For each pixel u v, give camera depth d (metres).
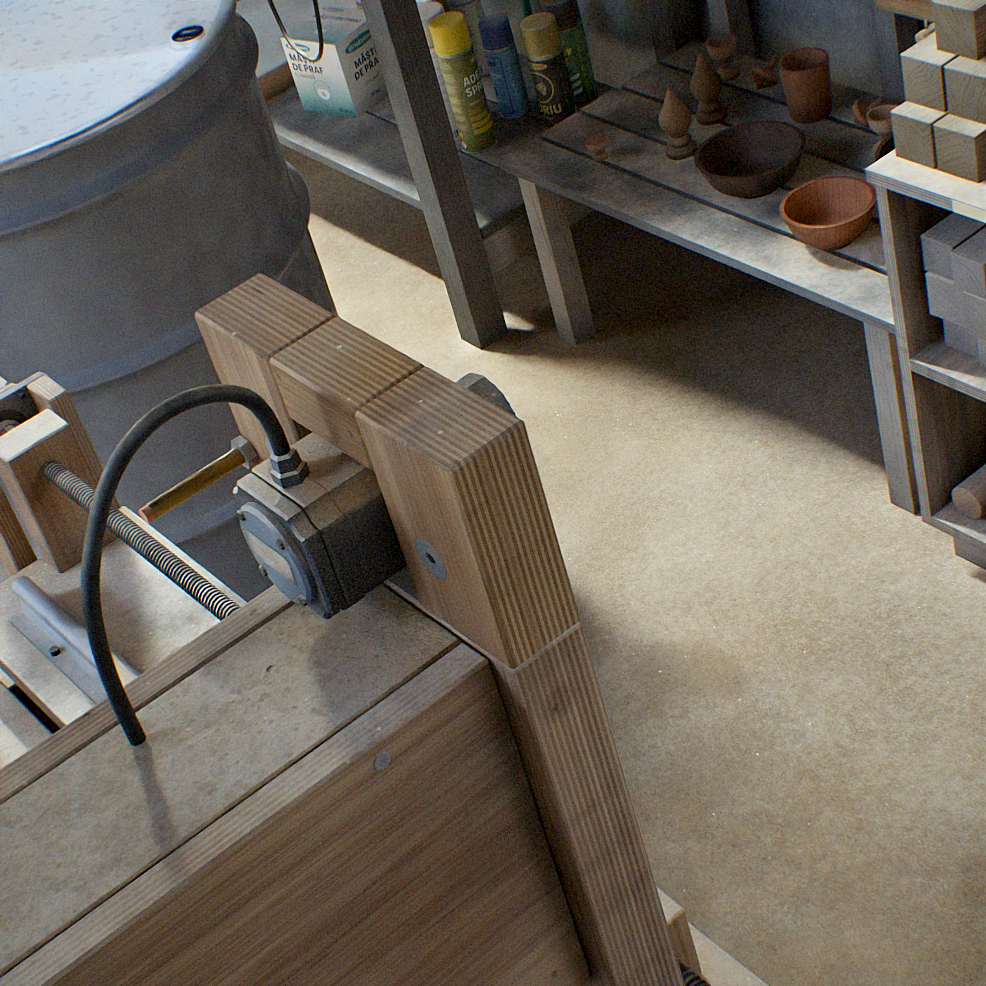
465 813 0.812
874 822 2.390
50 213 2.387
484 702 0.794
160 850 0.748
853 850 2.365
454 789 0.802
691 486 2.966
